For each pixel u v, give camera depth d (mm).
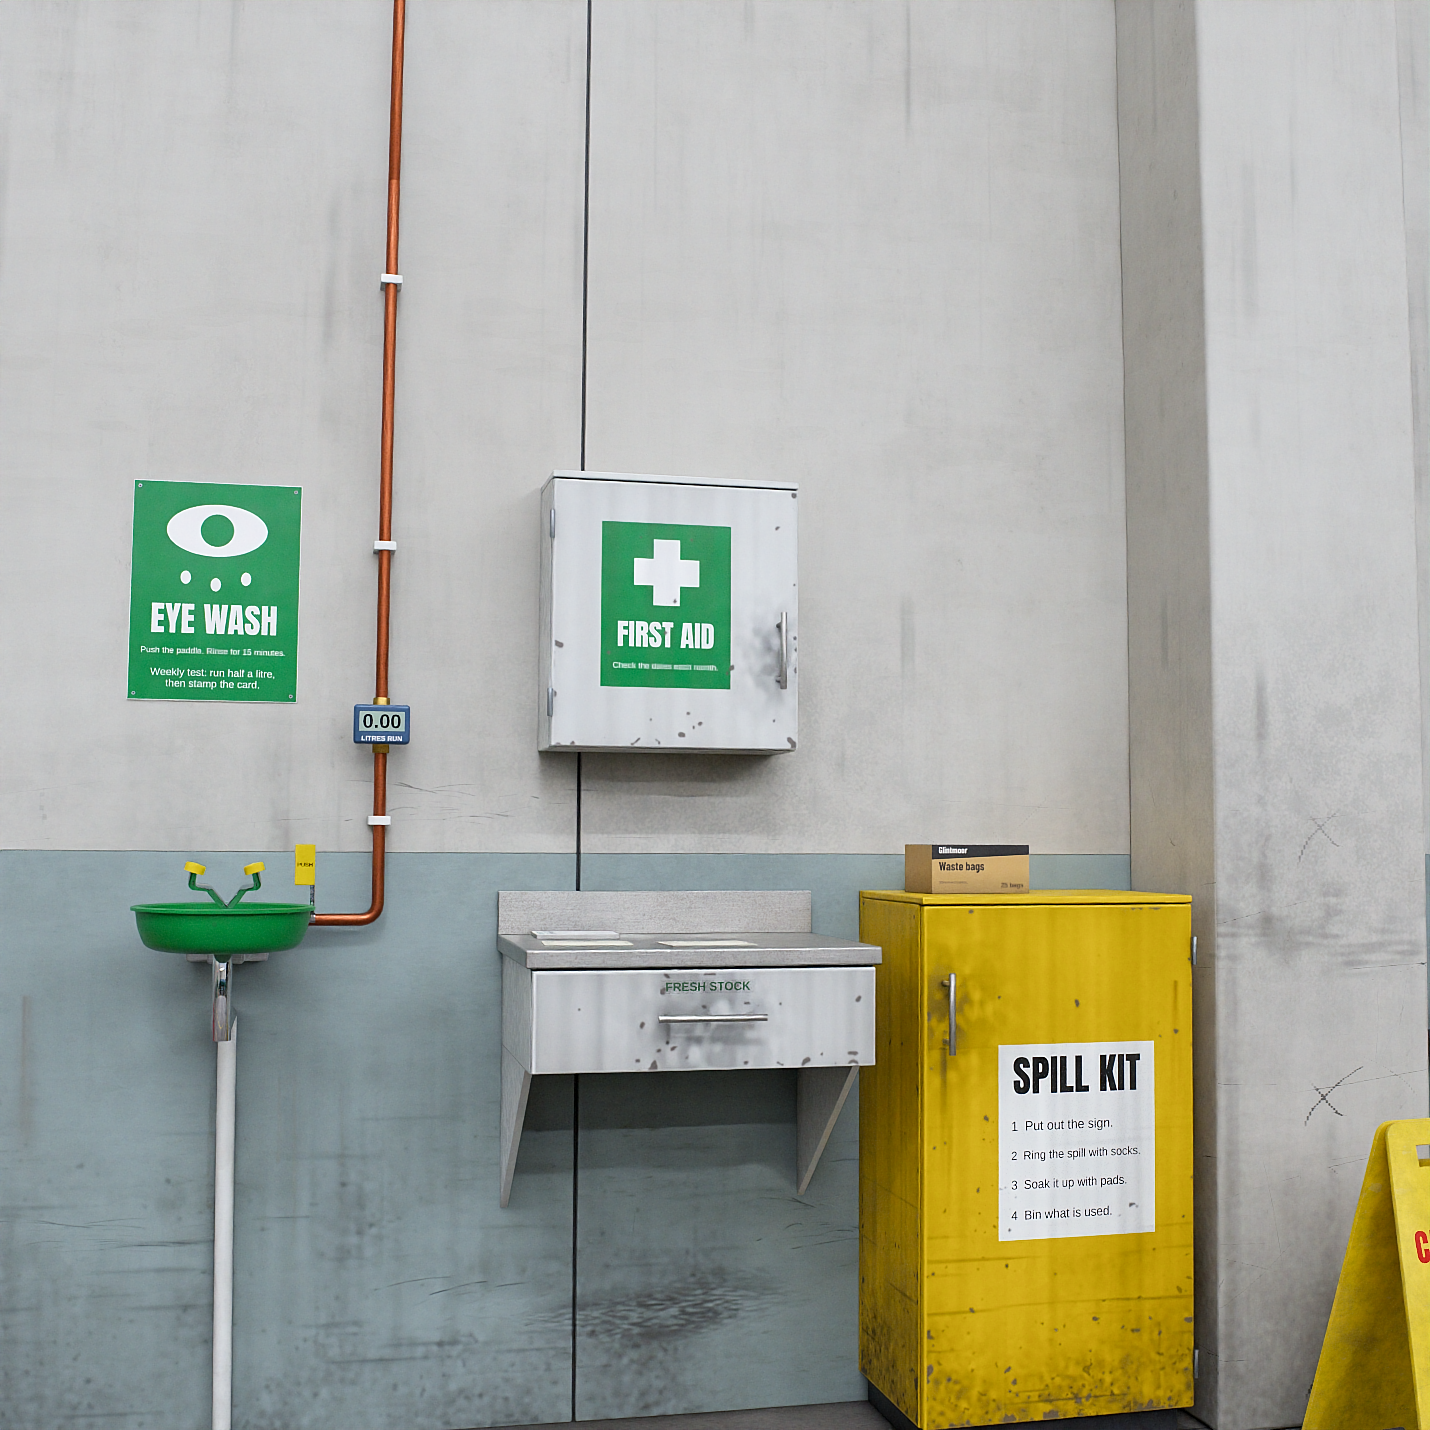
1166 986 3071
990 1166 2970
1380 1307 2895
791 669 3151
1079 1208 3002
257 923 2721
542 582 3183
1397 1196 2759
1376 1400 2937
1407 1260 2726
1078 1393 2977
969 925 2993
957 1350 2933
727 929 3247
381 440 3137
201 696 3068
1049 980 3020
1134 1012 3053
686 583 3116
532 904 3166
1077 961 3035
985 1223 2961
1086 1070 3024
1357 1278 2866
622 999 2766
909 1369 2980
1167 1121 3053
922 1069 2963
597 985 2758
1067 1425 3000
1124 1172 3026
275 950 2773
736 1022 2806
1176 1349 3026
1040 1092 3001
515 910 3158
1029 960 3014
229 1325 2972
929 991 2967
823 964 2846
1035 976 3015
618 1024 2762
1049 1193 2991
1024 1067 2997
